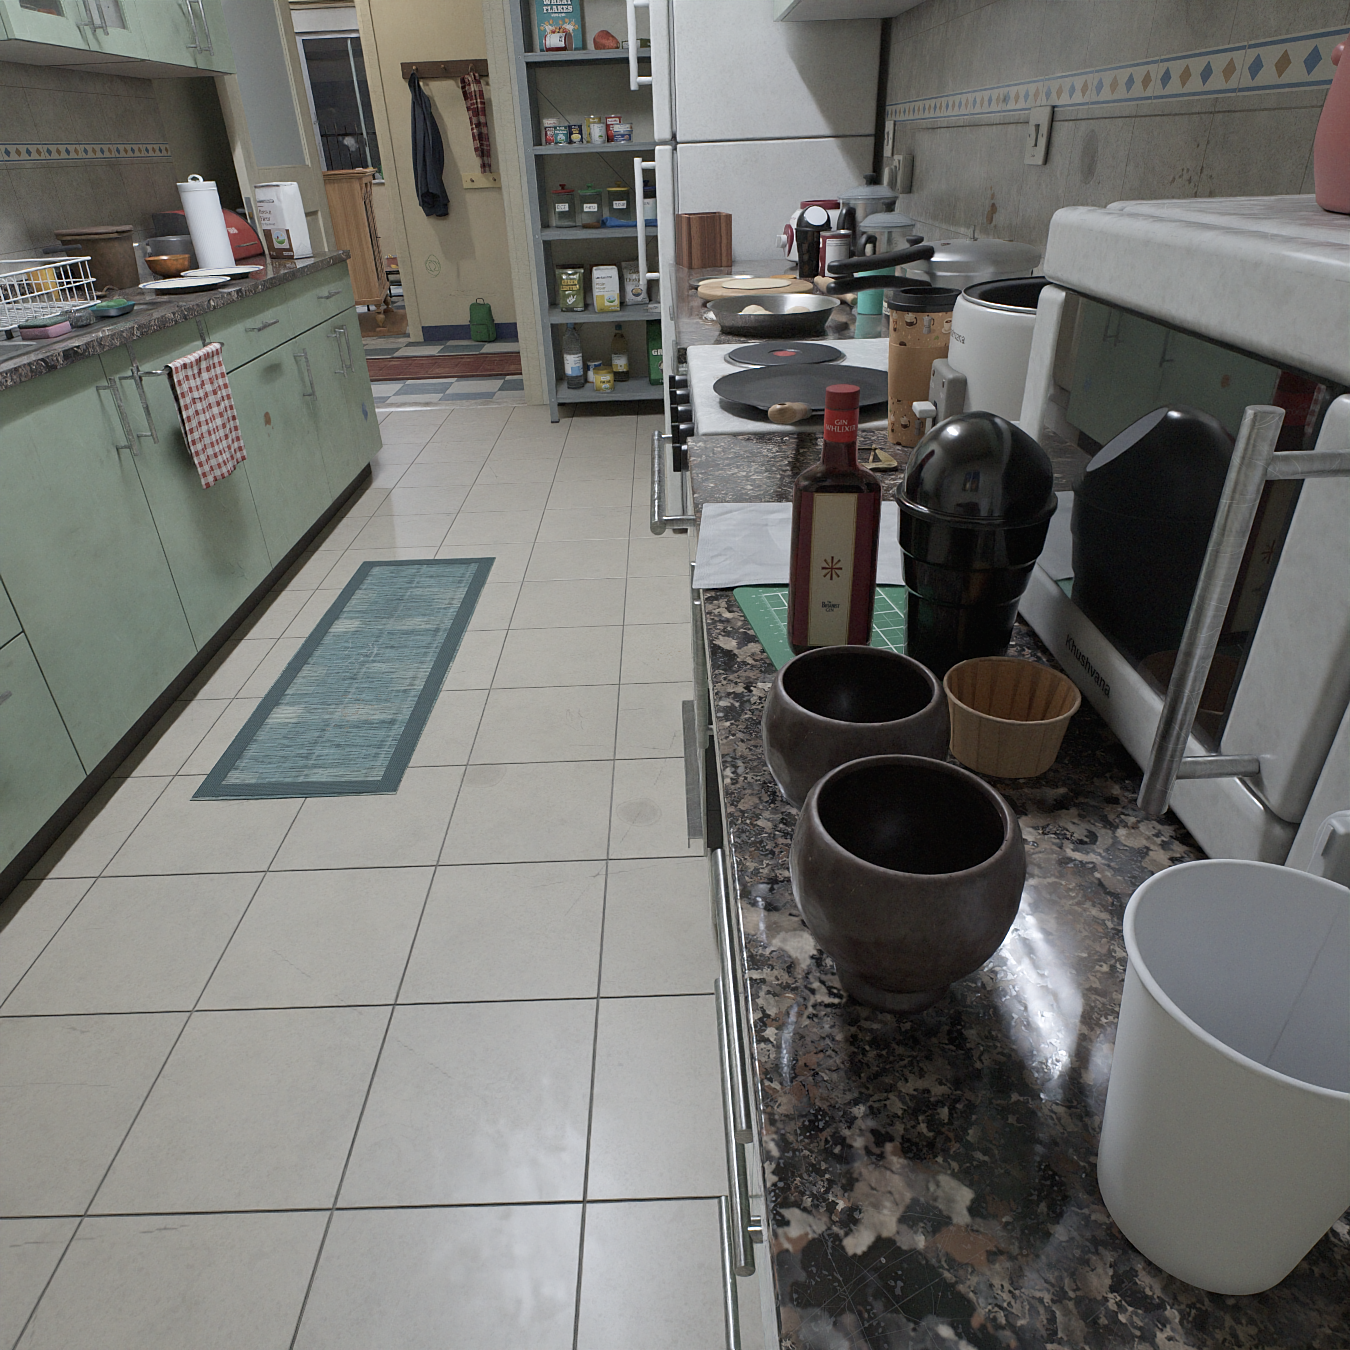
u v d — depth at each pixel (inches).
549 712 87.71
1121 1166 11.20
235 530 100.34
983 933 12.77
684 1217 46.02
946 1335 10.67
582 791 76.79
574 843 71.10
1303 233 15.19
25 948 63.51
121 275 104.75
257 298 107.83
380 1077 53.65
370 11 224.01
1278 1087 8.72
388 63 229.74
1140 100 47.59
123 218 119.60
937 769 14.75
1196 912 11.38
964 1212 11.89
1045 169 59.69
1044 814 18.74
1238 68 39.46
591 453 160.97
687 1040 55.12
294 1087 53.26
